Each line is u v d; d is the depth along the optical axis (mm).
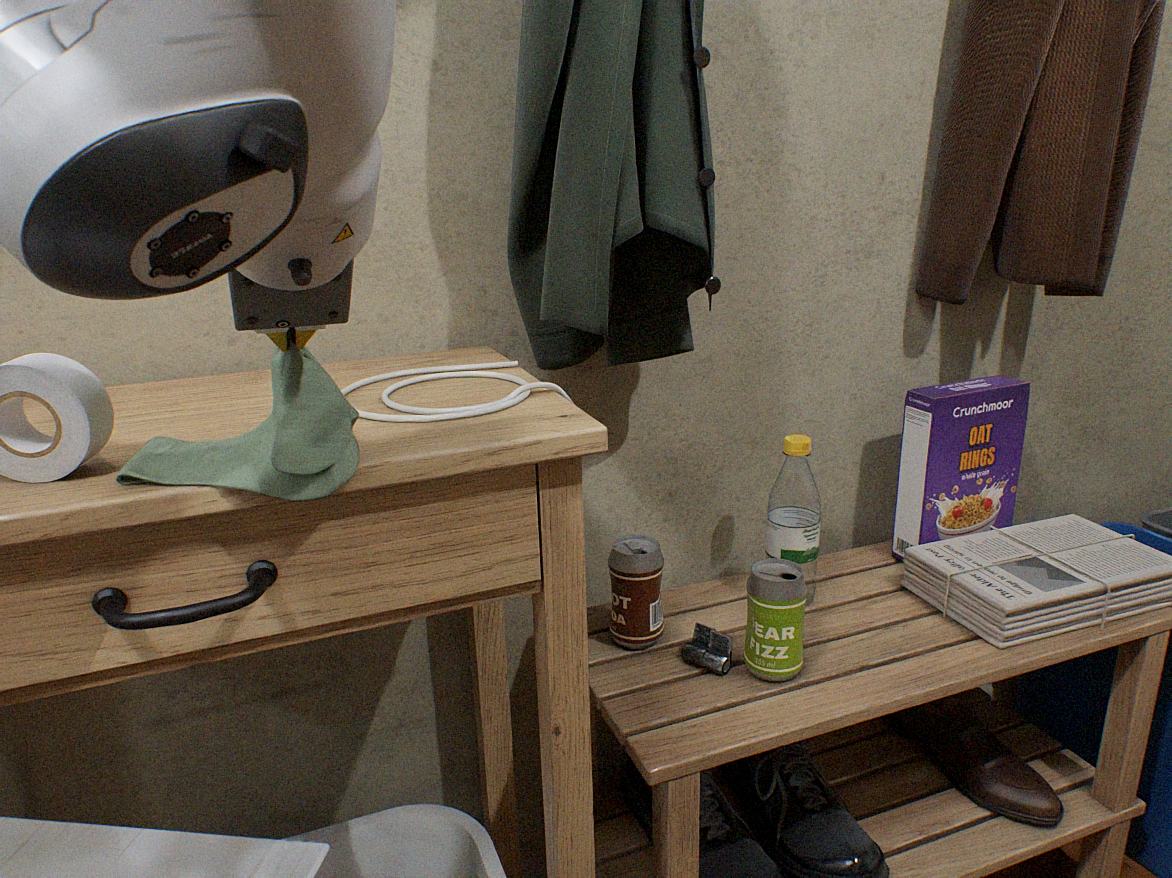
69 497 556
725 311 1080
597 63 769
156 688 957
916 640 1007
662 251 902
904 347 1200
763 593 904
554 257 849
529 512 676
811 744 1266
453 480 645
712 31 971
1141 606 1043
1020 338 1273
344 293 506
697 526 1160
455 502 650
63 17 283
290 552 615
